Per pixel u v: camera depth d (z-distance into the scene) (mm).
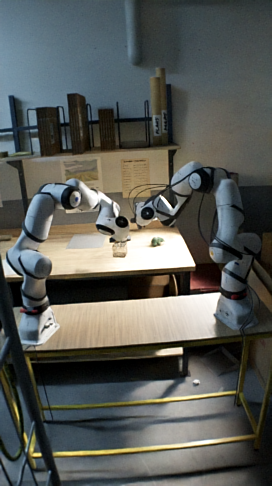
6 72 2269
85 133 2232
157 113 2177
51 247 2459
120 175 2594
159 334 1505
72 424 2063
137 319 1625
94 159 2537
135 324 1587
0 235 2644
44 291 1518
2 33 2166
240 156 2570
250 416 1888
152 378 2430
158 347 1463
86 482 1687
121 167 2569
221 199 1455
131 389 2337
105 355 2399
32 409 594
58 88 2333
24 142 2465
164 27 2203
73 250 2383
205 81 2353
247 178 2638
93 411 2161
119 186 2625
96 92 2357
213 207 2717
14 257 1450
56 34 2191
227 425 1991
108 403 2059
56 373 2516
